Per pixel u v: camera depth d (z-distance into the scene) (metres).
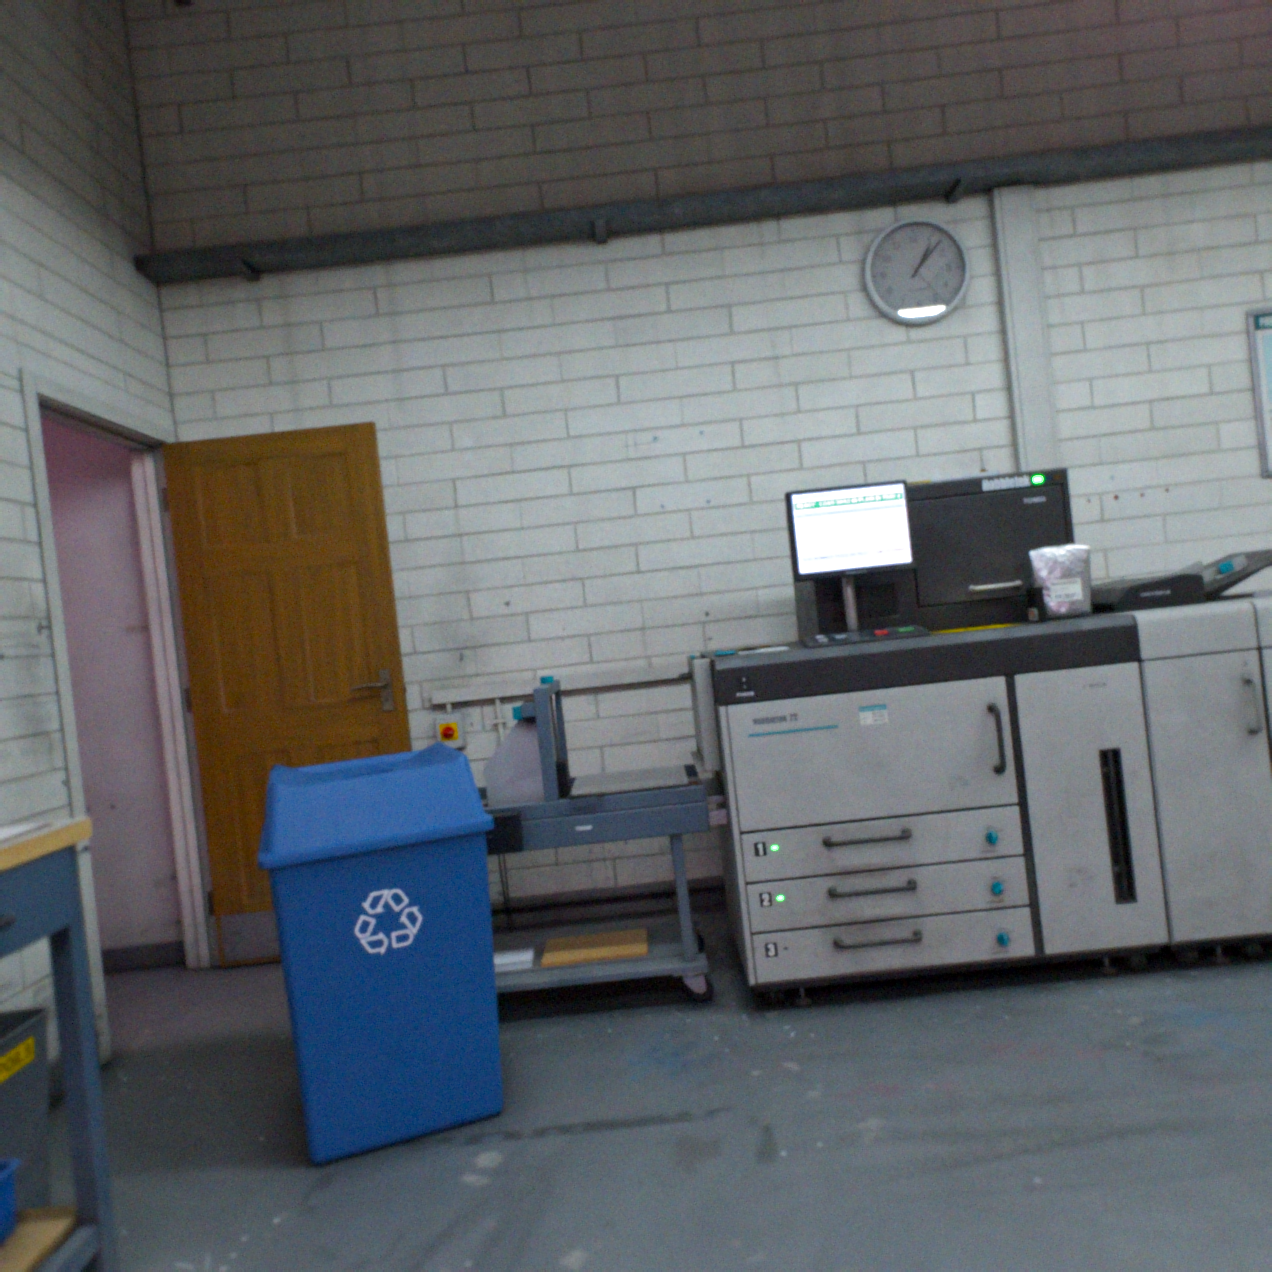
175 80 3.803
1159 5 3.768
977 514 3.001
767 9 3.780
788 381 3.794
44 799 2.773
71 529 3.823
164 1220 2.041
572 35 3.787
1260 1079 2.128
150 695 3.826
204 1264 1.874
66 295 3.170
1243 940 2.742
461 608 3.813
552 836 2.841
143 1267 1.888
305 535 3.685
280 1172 2.176
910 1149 1.992
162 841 3.832
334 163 3.800
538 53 3.789
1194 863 2.701
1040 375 3.731
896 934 2.710
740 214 3.715
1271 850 2.699
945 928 2.709
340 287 3.805
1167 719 2.698
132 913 3.836
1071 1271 1.600
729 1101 2.265
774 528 3.801
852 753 2.706
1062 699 2.699
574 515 3.806
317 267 3.805
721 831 3.272
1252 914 2.701
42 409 3.057
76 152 3.336
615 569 3.807
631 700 3.812
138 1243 1.970
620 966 2.878
